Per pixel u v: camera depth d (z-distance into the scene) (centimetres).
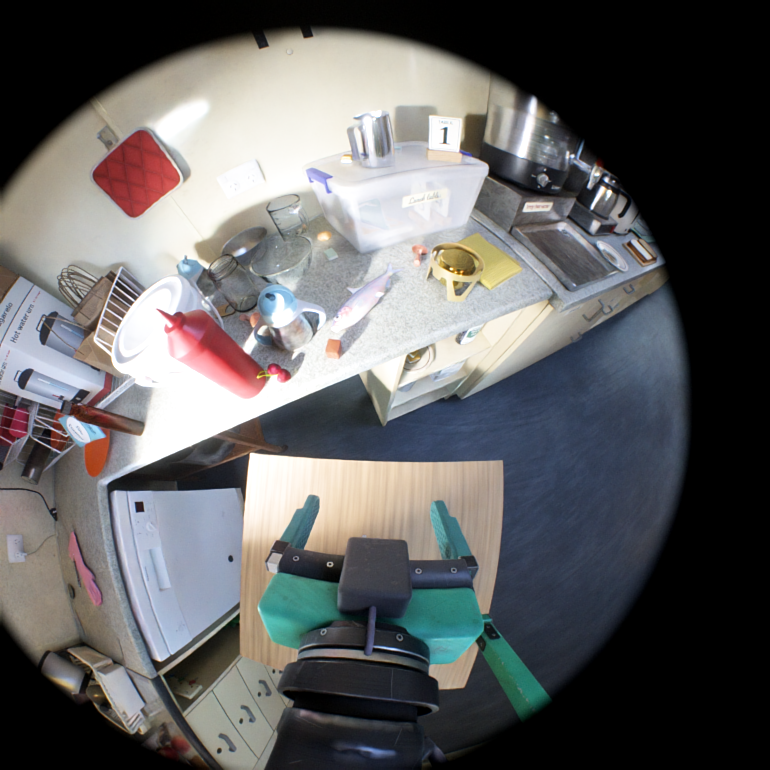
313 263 49.5
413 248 41.2
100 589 39.3
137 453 47.4
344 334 41.0
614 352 81.2
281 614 7.8
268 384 42.1
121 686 22.8
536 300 33.0
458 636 5.5
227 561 88.4
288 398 41.3
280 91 20.8
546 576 67.0
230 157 33.7
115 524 50.4
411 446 114.1
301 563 11.0
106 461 51.0
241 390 38.1
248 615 39.8
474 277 30.4
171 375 35.1
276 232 58.4
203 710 30.5
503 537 84.7
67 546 48.8
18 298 26.0
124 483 104.3
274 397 41.1
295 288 48.1
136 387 54.9
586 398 85.7
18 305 26.2
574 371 92.7
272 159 37.3
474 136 30.9
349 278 45.0
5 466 40.5
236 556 96.0
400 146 31.8
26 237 21.0
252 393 40.6
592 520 65.0
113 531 50.0
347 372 39.5
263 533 45.4
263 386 41.9
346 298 43.5
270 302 33.4
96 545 44.0
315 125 30.6
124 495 56.7
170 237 47.4
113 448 51.3
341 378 40.7
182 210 41.9
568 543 68.0
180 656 41.6
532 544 77.2
